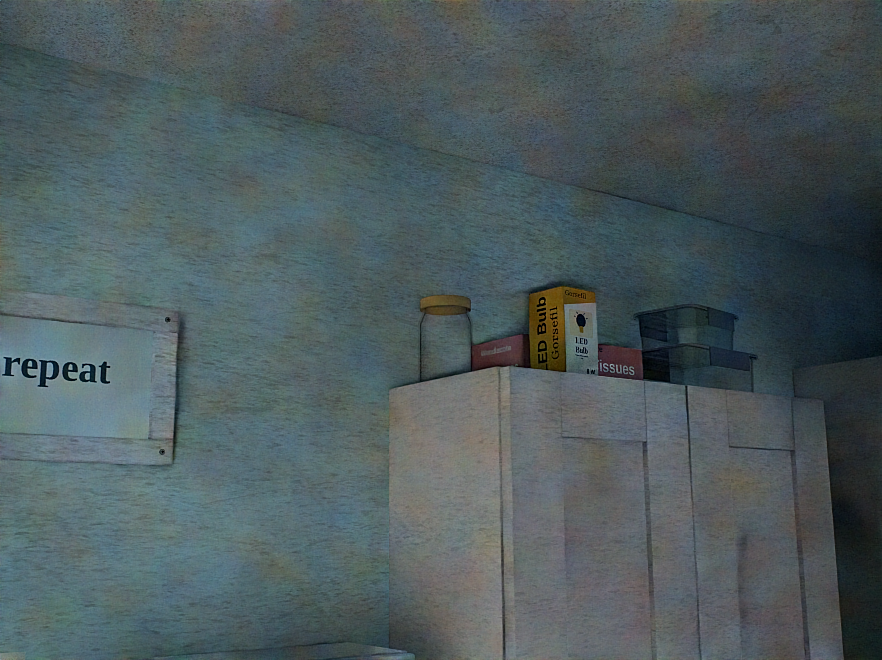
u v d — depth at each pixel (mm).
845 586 1785
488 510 1193
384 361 1394
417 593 1289
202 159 1284
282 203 1340
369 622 1317
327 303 1356
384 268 1418
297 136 1370
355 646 1243
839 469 1818
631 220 1725
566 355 1309
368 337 1385
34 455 1097
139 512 1168
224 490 1232
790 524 1458
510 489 1168
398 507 1342
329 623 1284
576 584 1210
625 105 1348
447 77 1260
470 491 1224
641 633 1258
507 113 1370
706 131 1439
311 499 1297
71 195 1181
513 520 1160
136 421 1174
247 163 1320
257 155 1330
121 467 1165
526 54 1201
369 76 1255
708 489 1358
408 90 1296
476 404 1232
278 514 1268
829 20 1128
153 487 1182
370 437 1362
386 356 1397
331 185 1389
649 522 1288
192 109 1287
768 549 1422
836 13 1113
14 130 1155
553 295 1335
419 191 1474
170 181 1254
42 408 1117
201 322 1249
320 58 1207
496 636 1159
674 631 1280
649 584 1277
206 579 1201
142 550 1164
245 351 1276
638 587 1267
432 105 1342
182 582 1184
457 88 1292
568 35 1156
